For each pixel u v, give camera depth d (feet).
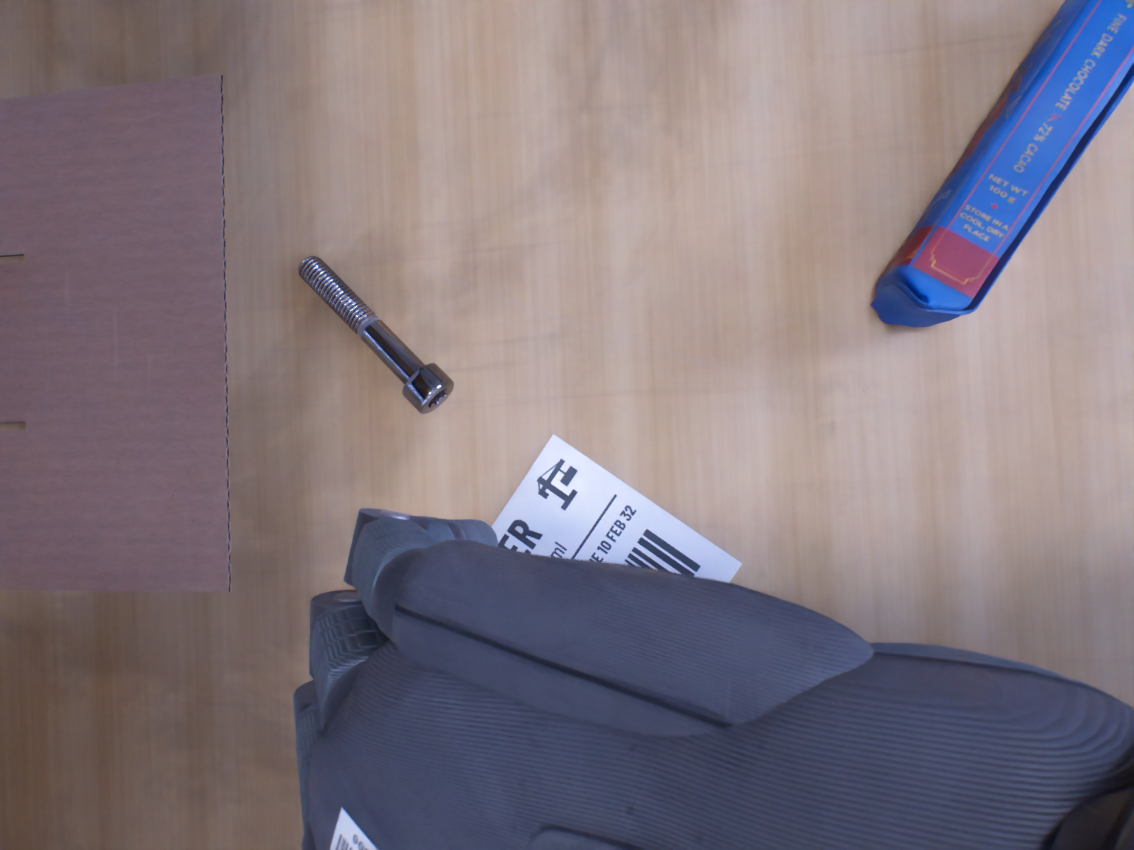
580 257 0.868
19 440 0.985
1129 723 0.242
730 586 0.319
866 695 0.260
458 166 0.895
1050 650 0.779
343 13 0.922
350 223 0.917
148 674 0.955
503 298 0.883
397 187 0.907
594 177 0.867
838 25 0.823
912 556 0.803
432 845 0.317
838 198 0.821
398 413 0.903
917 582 0.801
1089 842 0.209
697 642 0.292
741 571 0.833
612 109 0.864
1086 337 0.777
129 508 0.956
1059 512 0.779
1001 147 0.687
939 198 0.719
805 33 0.829
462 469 0.889
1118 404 0.771
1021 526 0.785
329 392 0.919
